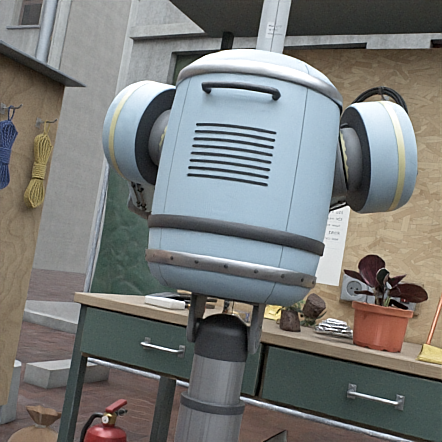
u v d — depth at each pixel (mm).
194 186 1043
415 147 1123
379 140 1112
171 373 1687
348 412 1475
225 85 1020
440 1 1910
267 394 1565
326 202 1113
